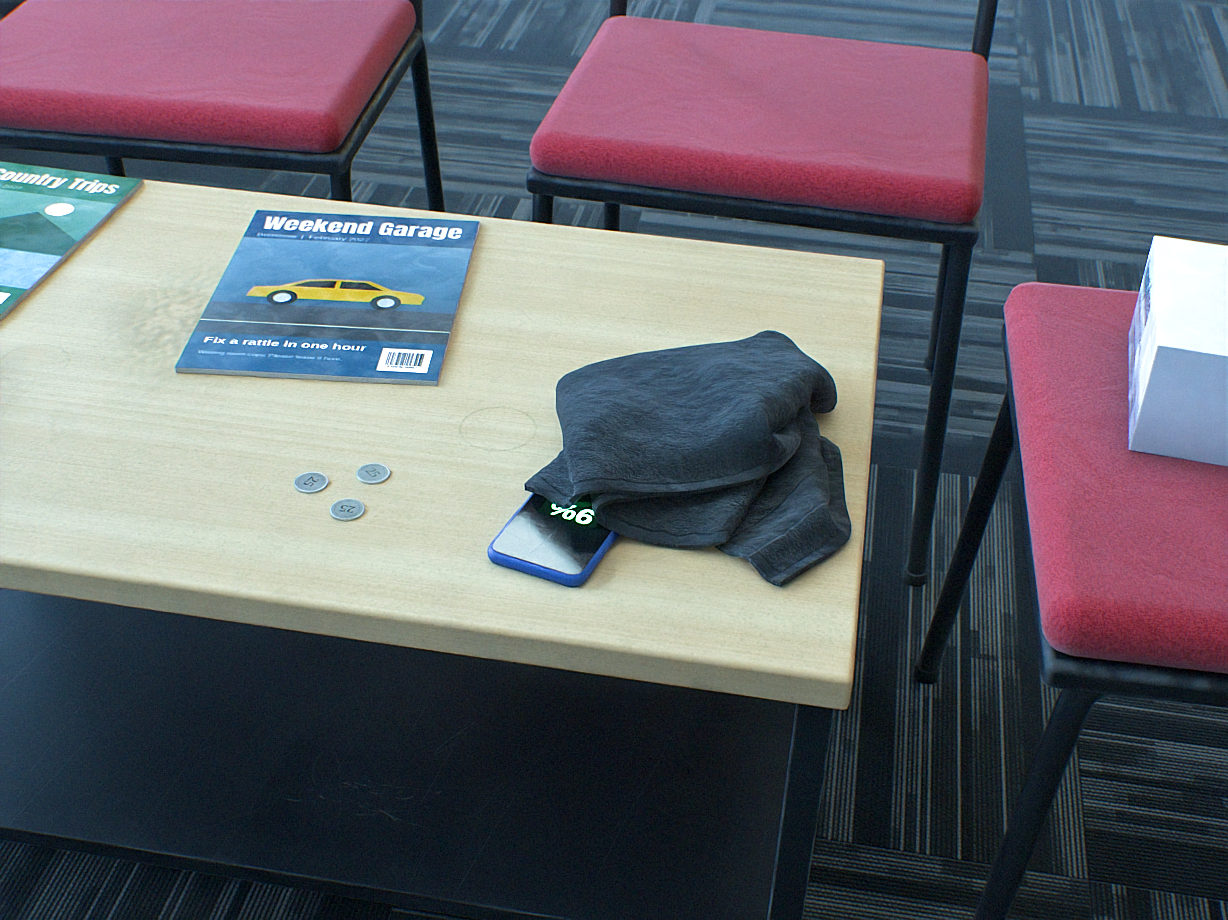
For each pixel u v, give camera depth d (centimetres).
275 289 133.9
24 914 136.0
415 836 125.4
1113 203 254.8
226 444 116.3
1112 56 307.4
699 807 128.7
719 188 153.9
